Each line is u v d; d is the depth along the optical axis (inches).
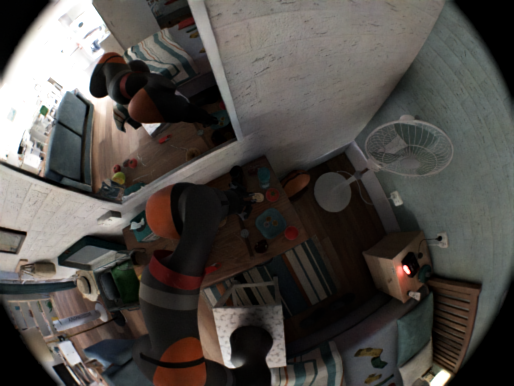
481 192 13.68
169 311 10.38
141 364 7.84
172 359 8.03
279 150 36.65
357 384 25.32
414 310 28.01
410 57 18.16
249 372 16.58
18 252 10.98
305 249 59.11
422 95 22.17
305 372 28.65
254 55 13.07
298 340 46.80
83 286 39.97
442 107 18.44
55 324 23.91
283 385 27.88
